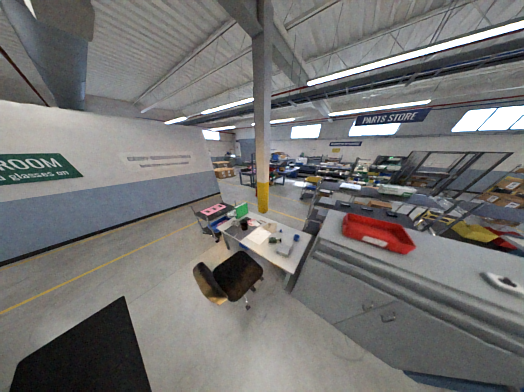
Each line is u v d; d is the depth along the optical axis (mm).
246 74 3244
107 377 878
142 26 1963
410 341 657
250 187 5155
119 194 2368
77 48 1129
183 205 3488
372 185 3967
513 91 3380
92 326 1126
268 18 1307
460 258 544
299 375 895
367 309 668
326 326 1143
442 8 1647
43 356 963
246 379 878
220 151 9794
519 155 3784
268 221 1778
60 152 1736
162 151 2663
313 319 1189
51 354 973
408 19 1815
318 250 724
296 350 1006
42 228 1838
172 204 3237
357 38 2161
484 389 571
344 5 1638
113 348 1004
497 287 423
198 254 1903
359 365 939
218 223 2414
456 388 669
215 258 1836
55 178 1771
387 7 1684
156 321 1167
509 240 666
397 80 1482
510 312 375
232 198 4019
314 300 1067
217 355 979
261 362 948
